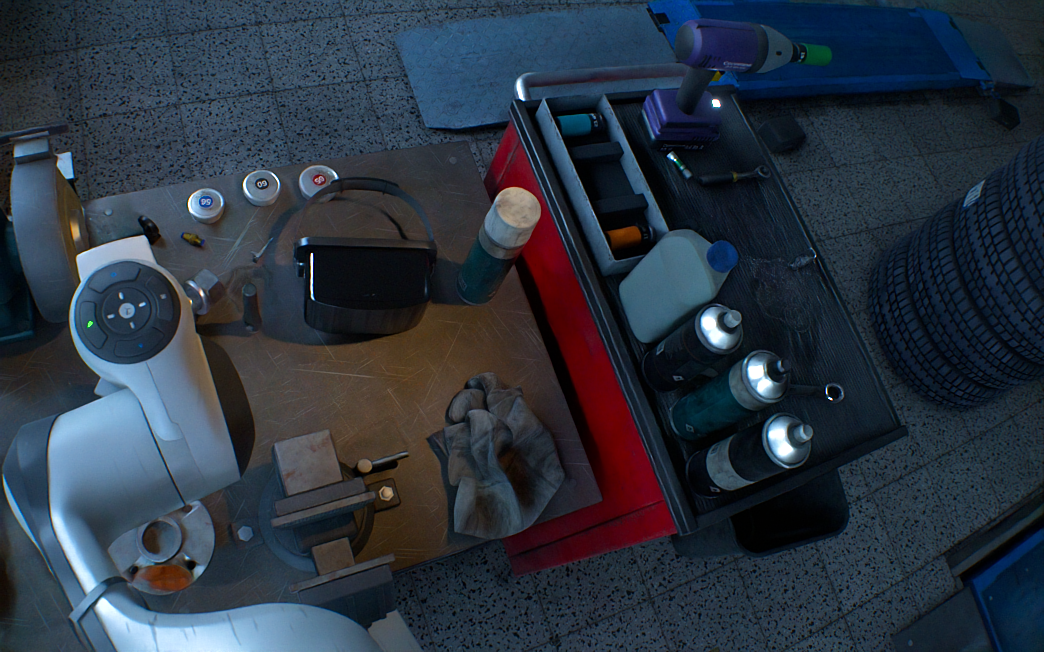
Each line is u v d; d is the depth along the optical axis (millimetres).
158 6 2233
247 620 362
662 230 1106
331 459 887
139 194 1065
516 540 1617
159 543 843
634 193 1152
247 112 2168
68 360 940
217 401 490
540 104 1140
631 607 1900
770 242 1213
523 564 1606
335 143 2212
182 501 488
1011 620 2200
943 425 2475
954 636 2122
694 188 1211
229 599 886
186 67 2170
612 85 2540
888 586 2147
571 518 1307
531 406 1113
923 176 3012
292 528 863
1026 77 3690
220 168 2068
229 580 895
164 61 2157
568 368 1190
